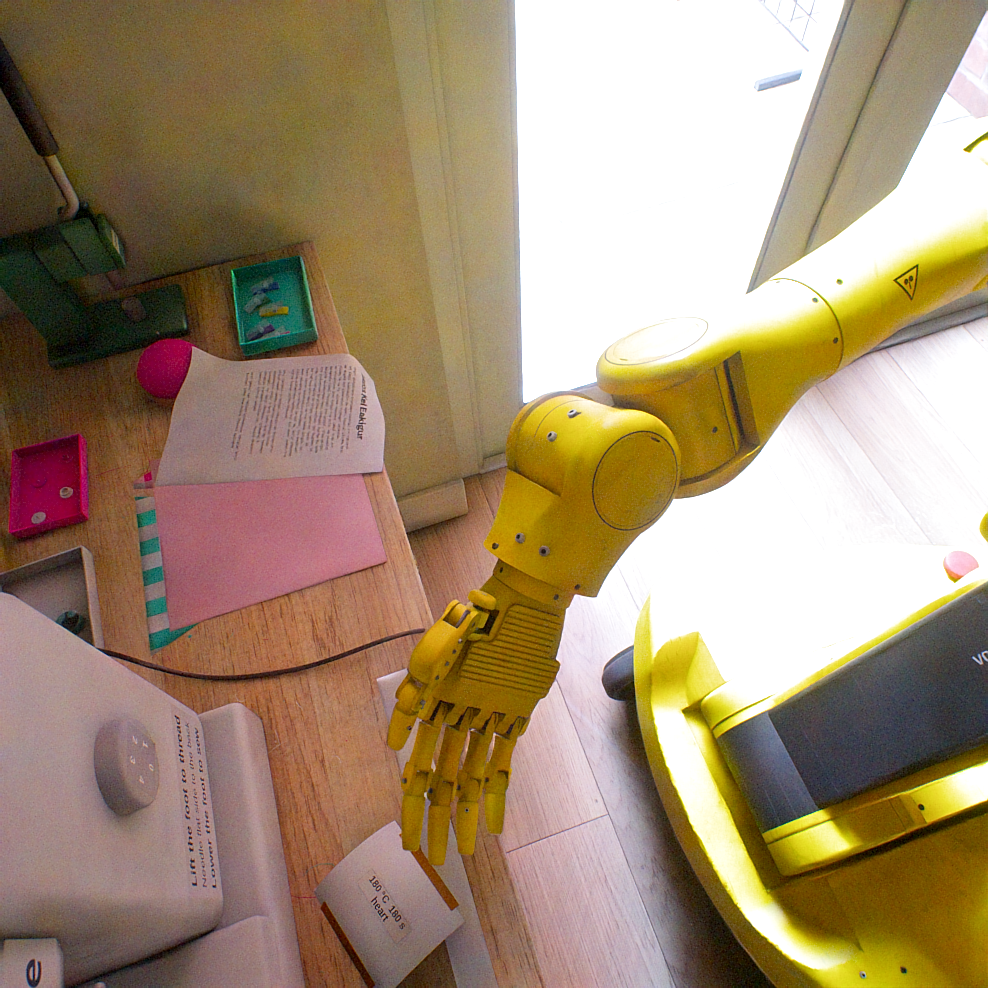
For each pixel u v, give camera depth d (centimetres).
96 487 69.8
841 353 49.5
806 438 156.4
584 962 111.8
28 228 76.5
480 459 152.6
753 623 97.5
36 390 76.1
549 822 121.5
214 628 62.1
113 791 35.2
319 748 56.7
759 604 98.7
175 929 40.2
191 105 71.8
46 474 70.5
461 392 131.9
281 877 50.0
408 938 48.3
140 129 72.1
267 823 50.5
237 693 59.2
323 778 55.6
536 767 125.8
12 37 63.3
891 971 78.2
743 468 47.6
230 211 81.9
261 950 43.0
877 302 49.4
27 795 29.6
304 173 81.0
